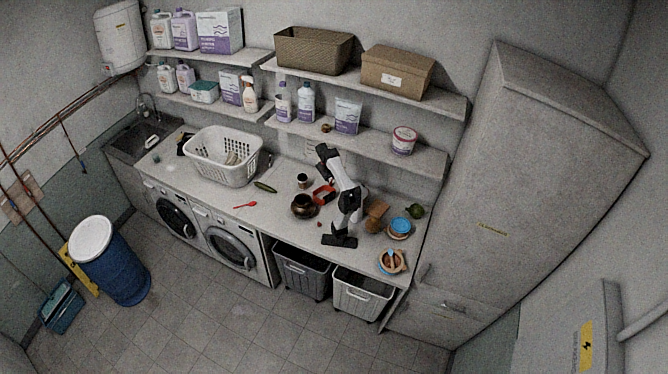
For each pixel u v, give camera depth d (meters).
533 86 0.734
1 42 0.893
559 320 0.777
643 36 0.594
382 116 1.641
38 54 1.261
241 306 2.272
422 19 1.191
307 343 2.103
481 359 1.462
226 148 2.214
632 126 0.710
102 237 1.744
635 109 0.692
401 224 1.719
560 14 0.869
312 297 2.292
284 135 2.043
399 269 1.515
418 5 1.152
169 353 1.901
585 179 0.778
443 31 1.188
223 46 1.531
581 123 0.682
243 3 1.467
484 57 1.181
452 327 1.753
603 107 0.754
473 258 1.259
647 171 0.594
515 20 0.997
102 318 1.976
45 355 1.544
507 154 0.878
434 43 1.246
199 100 1.846
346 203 1.335
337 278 2.060
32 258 1.641
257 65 1.656
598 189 0.770
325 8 1.335
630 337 0.463
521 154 0.852
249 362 1.953
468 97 1.349
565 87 0.801
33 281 1.656
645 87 0.619
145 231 2.690
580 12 0.809
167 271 2.414
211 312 2.203
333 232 1.591
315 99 1.625
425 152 1.587
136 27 1.676
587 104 0.731
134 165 2.035
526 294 1.262
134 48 1.744
